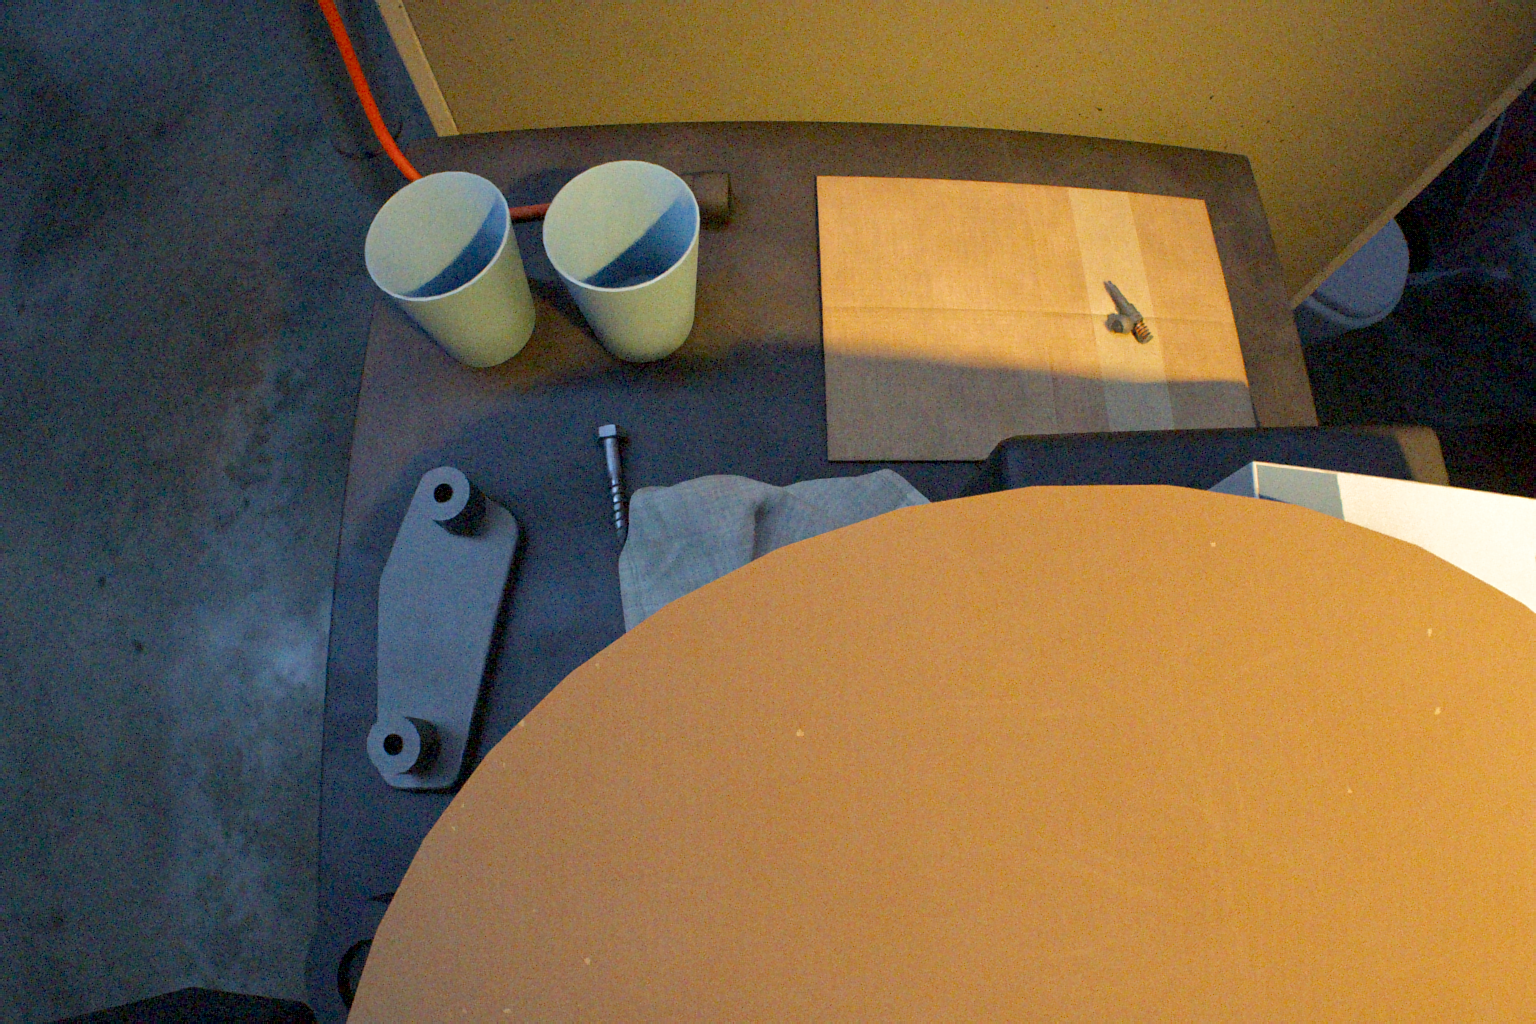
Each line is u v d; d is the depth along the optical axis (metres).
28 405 1.553
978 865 0.194
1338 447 0.361
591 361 0.525
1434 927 0.158
